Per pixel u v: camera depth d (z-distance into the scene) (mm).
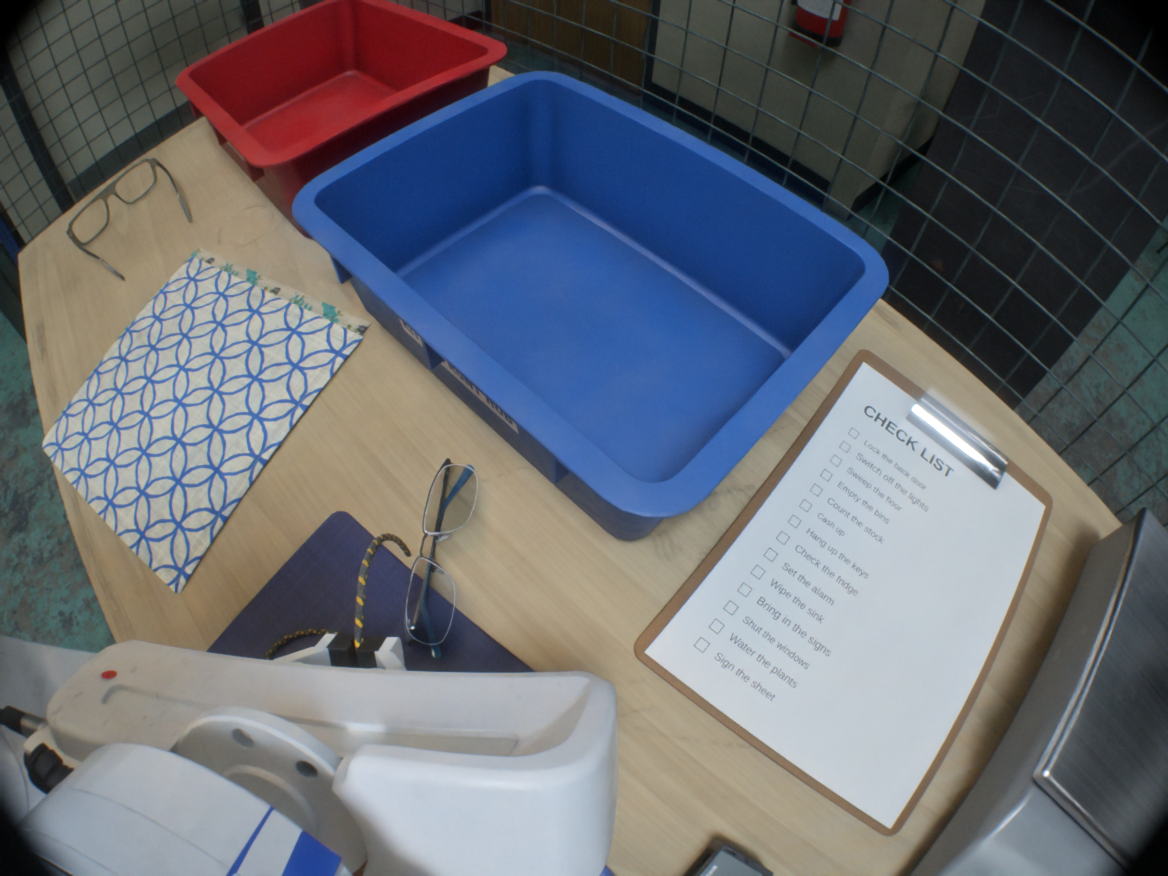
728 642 377
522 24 2428
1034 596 394
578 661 373
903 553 410
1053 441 1543
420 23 575
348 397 463
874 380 486
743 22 1702
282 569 390
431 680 189
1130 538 318
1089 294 424
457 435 450
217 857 75
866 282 382
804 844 311
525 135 534
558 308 508
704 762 342
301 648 363
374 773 126
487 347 486
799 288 453
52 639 1112
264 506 414
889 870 296
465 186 521
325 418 453
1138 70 262
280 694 171
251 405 451
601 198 546
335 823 136
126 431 434
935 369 502
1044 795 243
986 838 247
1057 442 1542
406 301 357
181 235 561
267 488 421
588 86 490
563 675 194
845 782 328
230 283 517
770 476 439
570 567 405
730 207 454
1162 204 312
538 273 527
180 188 606
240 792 94
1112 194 351
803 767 335
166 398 452
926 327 612
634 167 497
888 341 514
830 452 450
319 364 473
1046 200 412
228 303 504
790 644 377
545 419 320
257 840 86
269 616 372
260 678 180
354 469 433
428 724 163
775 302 478
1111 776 225
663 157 469
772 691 361
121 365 468
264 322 493
